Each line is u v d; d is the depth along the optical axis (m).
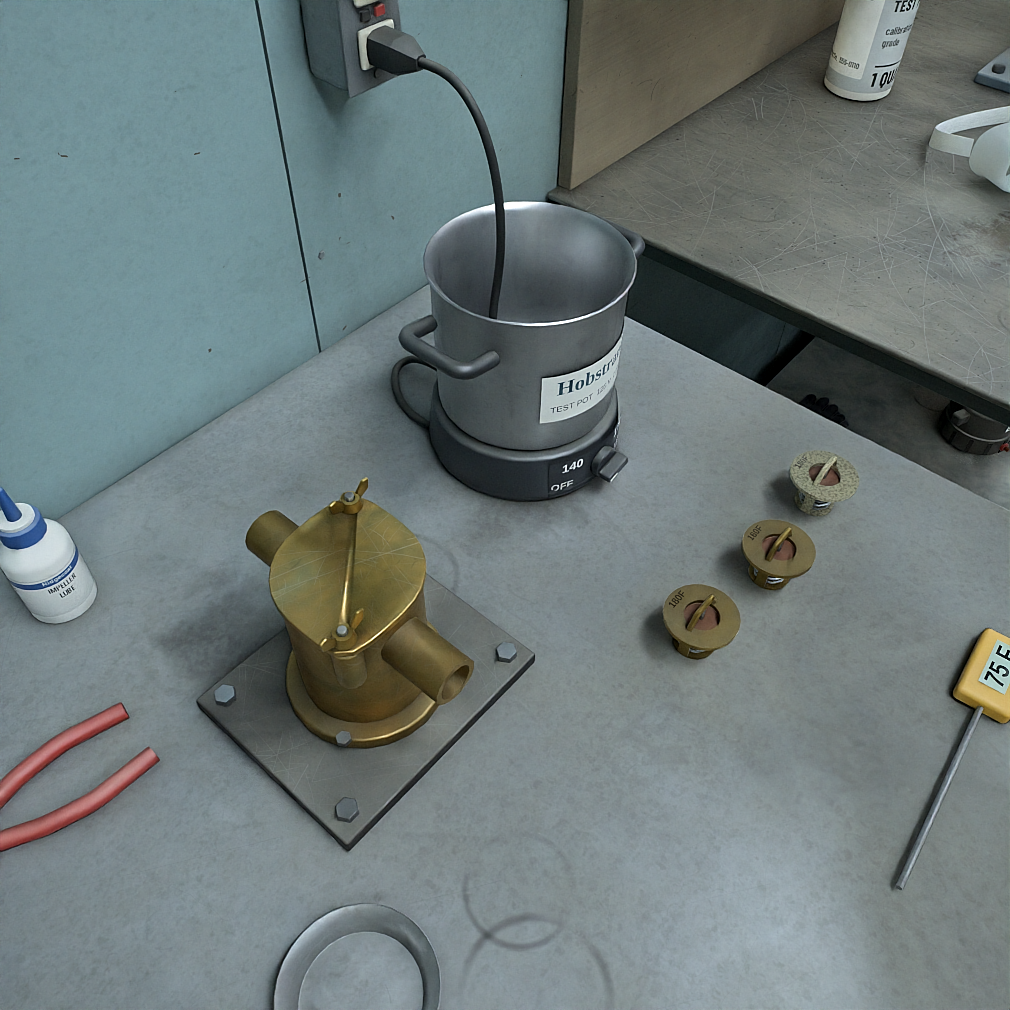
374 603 0.517
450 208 0.915
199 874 0.549
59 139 0.582
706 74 1.131
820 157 1.086
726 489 0.760
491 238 0.723
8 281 0.603
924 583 0.698
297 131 0.722
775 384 1.932
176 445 0.786
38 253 0.609
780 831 0.570
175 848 0.559
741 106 1.169
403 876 0.550
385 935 0.525
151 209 0.657
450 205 0.913
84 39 0.562
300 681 0.608
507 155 0.943
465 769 0.595
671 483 0.764
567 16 0.903
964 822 0.576
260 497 0.748
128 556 0.706
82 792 0.582
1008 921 0.537
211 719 0.612
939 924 0.535
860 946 0.527
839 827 0.573
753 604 0.684
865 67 1.148
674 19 1.014
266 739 0.594
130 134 0.616
